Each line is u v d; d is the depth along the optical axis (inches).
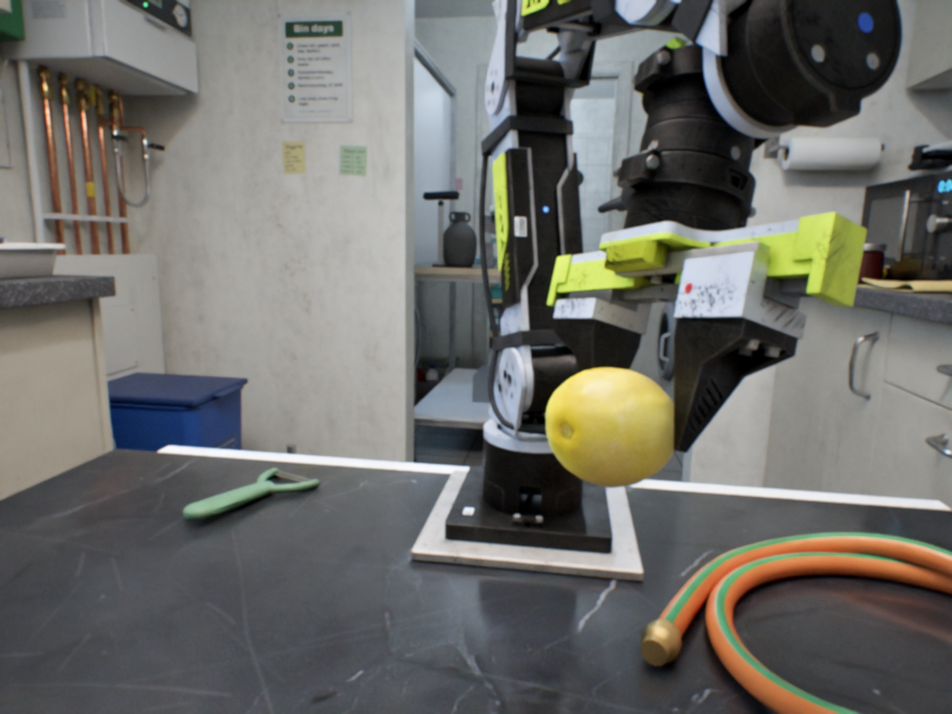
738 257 10.11
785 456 69.06
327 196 78.35
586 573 19.13
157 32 67.85
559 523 20.69
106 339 72.61
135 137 80.47
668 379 139.30
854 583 19.13
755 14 9.79
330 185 78.06
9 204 63.77
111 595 17.67
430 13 145.12
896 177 69.16
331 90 75.86
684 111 11.87
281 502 24.17
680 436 11.08
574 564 19.19
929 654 15.82
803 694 12.94
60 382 42.97
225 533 21.53
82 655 15.11
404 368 80.87
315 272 80.29
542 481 20.81
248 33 76.20
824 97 9.59
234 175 79.54
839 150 65.43
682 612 16.17
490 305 22.25
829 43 9.49
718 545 21.41
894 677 14.93
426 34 148.93
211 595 17.77
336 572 19.15
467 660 15.22
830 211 70.68
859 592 18.63
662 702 13.95
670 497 25.45
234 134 78.61
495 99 21.30
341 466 28.18
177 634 15.99
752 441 76.35
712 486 27.03
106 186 73.83
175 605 17.25
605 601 17.88
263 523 22.35
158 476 26.55
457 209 155.08
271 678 14.46
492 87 21.76
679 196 11.64
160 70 68.62
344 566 19.51
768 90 10.03
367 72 75.05
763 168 70.87
